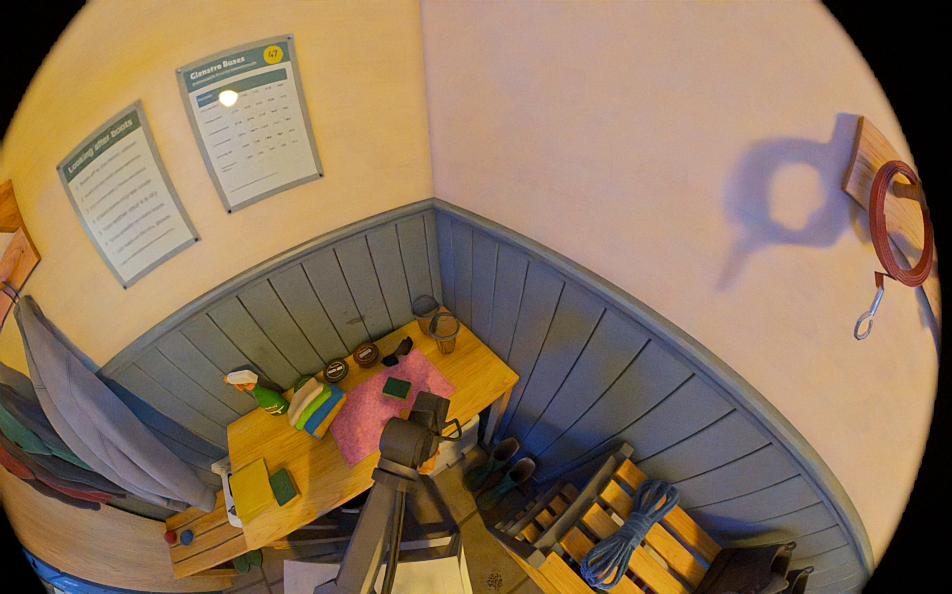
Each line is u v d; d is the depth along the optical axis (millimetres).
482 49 292
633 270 317
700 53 93
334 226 552
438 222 718
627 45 148
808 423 116
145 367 347
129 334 295
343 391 725
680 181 201
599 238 343
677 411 323
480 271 663
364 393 714
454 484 1171
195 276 378
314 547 890
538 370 649
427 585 374
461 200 586
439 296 953
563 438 690
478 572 843
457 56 336
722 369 227
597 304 398
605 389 464
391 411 673
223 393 557
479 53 301
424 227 726
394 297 812
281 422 639
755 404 185
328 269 602
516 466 1049
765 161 105
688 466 323
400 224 662
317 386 669
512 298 602
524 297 562
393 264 731
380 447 283
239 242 417
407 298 853
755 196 132
